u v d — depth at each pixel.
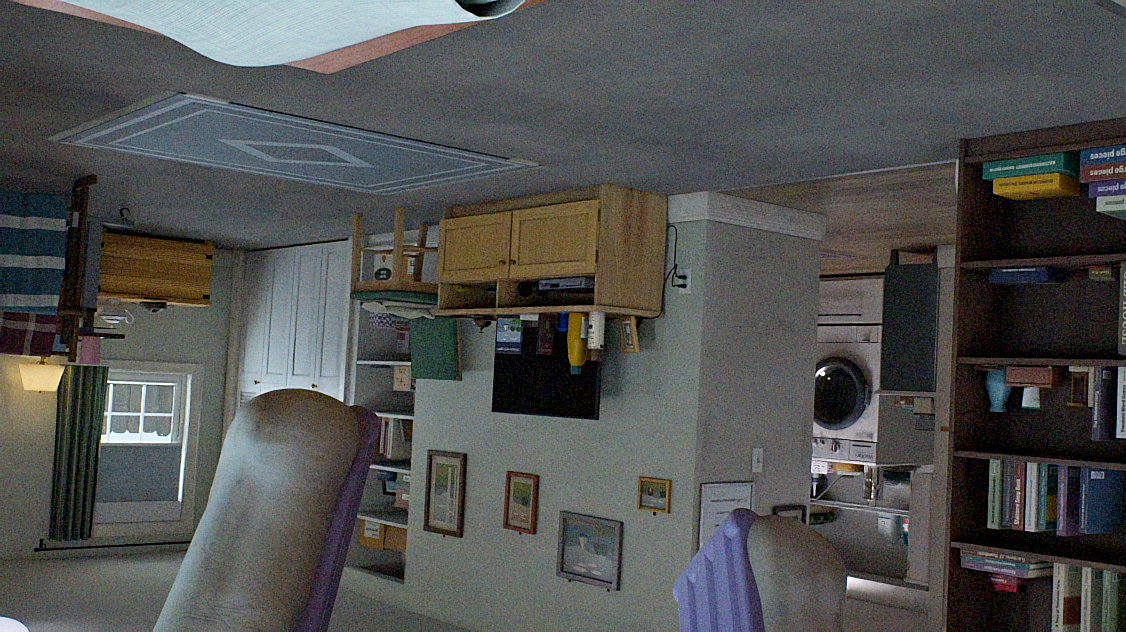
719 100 3.478
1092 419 3.457
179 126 4.201
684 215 5.141
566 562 5.564
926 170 4.376
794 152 4.167
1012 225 3.953
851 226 5.884
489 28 2.879
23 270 5.211
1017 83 3.142
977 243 3.859
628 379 5.346
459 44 3.028
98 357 6.414
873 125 3.701
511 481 5.925
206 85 3.597
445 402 6.424
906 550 8.566
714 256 5.083
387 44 0.523
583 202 5.018
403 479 6.864
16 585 6.729
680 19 2.738
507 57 3.128
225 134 4.304
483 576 6.054
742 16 2.695
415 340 6.418
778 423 5.351
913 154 4.105
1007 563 3.634
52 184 5.761
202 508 8.390
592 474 5.482
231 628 0.092
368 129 4.124
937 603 6.293
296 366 7.799
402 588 6.608
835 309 8.139
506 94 3.529
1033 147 3.648
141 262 7.609
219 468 0.109
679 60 3.078
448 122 3.951
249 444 0.106
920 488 6.435
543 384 5.458
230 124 4.125
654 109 3.628
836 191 4.911
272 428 0.107
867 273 8.027
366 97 3.652
